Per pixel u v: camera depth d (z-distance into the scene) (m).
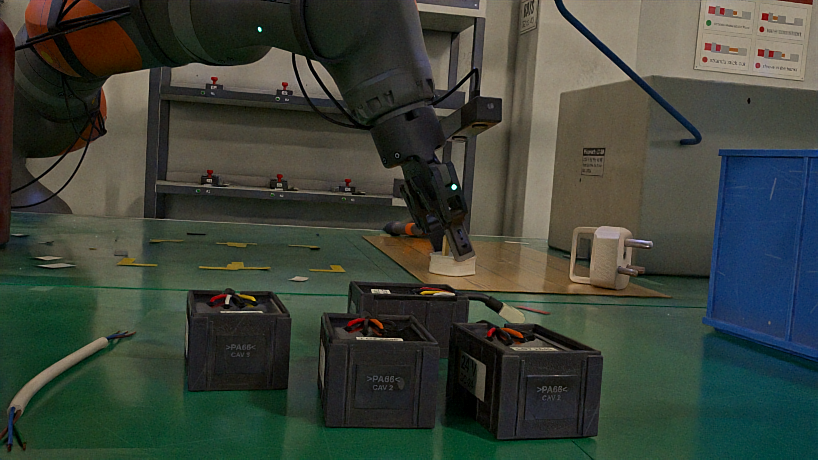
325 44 0.798
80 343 0.476
